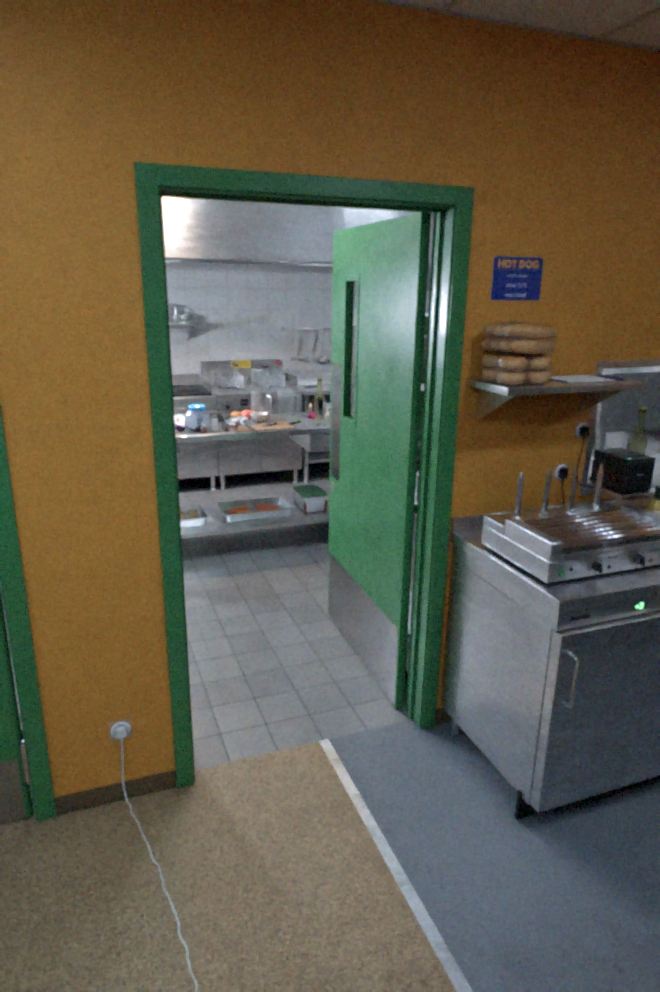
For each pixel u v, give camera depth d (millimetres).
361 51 1986
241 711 2953
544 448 2659
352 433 3200
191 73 1846
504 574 2294
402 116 2084
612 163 2396
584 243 2451
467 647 2593
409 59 2042
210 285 6269
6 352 1883
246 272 6352
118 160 1844
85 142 1804
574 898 2066
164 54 1810
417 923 1977
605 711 2234
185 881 2106
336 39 1952
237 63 1879
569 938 1938
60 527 2076
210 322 6367
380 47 2002
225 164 1944
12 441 1956
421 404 2829
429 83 2084
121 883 2096
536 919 1995
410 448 2612
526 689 2253
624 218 2481
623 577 2213
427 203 2195
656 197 2505
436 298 2380
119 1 1740
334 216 5384
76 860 2177
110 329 1962
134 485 2120
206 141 1908
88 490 2074
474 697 2579
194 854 2207
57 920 1971
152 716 2382
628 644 2177
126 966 1841
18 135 1747
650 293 2624
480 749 2574
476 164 2216
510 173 2268
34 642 2152
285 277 6496
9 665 2163
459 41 2080
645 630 2187
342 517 3446
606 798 2475
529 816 2386
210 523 4633
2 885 2083
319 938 1928
